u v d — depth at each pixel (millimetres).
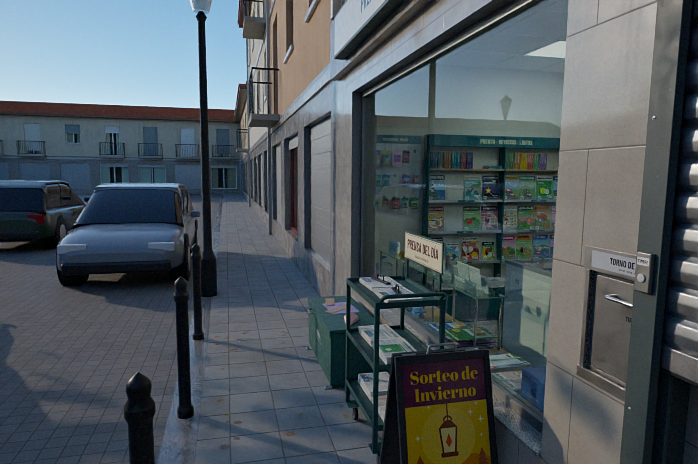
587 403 1689
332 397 3577
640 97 1446
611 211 1565
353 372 3711
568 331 1776
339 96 5227
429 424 2086
